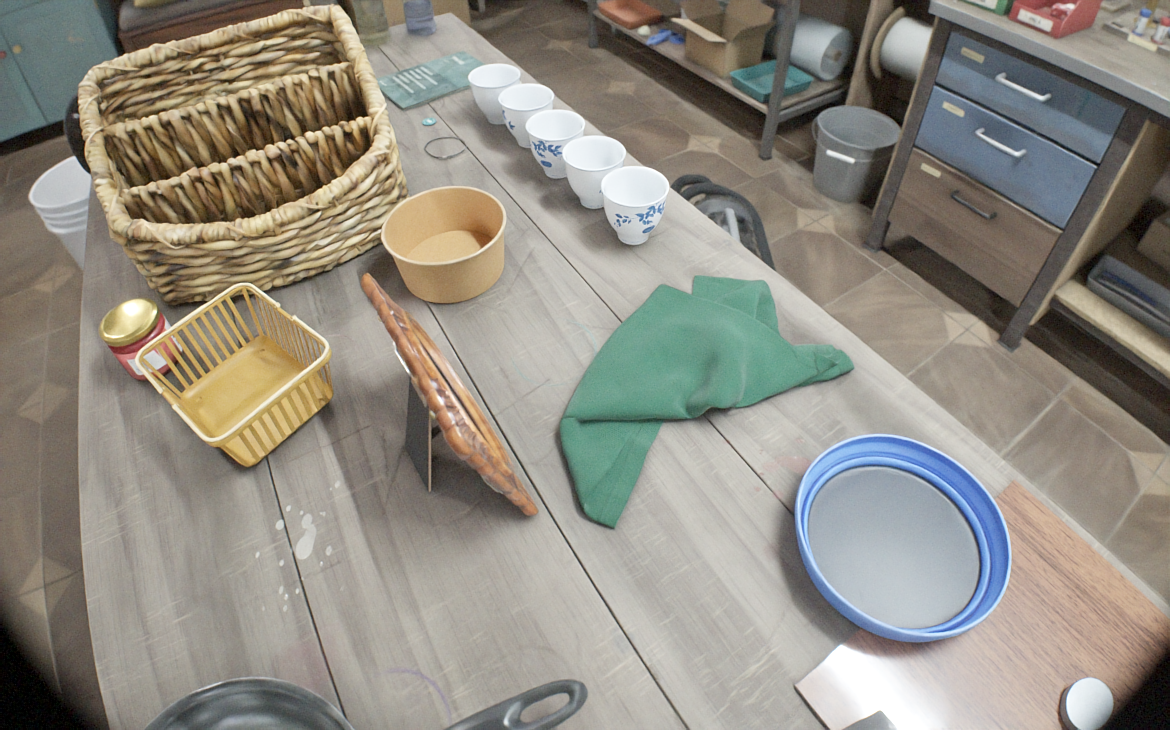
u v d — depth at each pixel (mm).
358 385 652
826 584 454
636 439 593
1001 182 1471
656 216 776
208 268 708
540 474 573
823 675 432
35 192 1650
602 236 834
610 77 2884
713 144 2420
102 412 620
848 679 428
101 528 520
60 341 1671
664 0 3014
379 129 772
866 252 1922
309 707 397
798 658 446
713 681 437
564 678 441
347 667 444
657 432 602
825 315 718
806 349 665
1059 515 518
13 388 1533
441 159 983
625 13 2959
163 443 594
